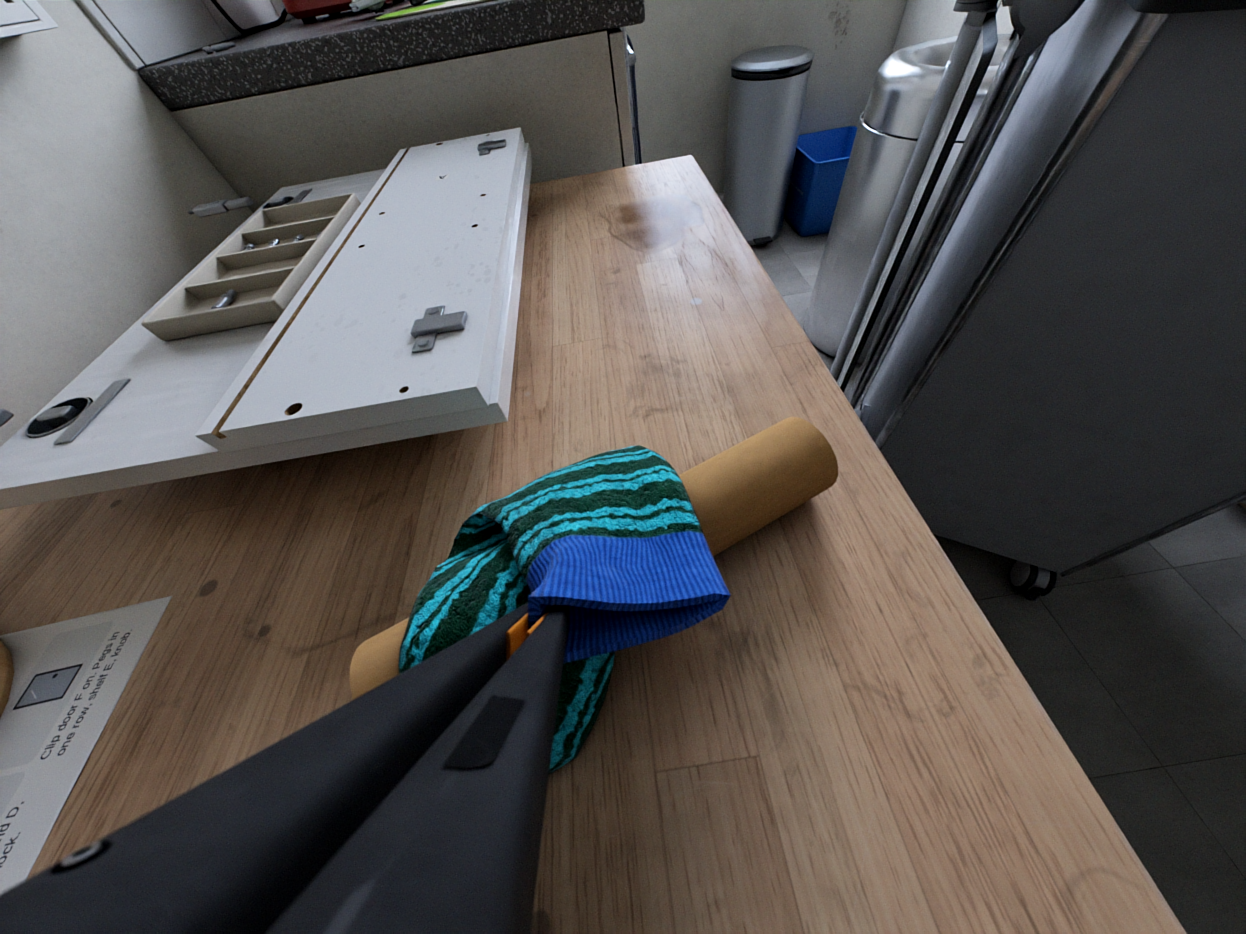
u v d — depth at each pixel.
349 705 0.069
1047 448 0.593
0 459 0.232
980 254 0.517
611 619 0.138
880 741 0.153
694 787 0.151
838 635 0.176
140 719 0.188
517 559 0.151
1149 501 0.587
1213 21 0.288
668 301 0.342
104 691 0.197
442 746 0.058
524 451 0.260
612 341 0.318
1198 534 0.878
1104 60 0.354
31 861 0.160
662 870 0.139
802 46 1.539
